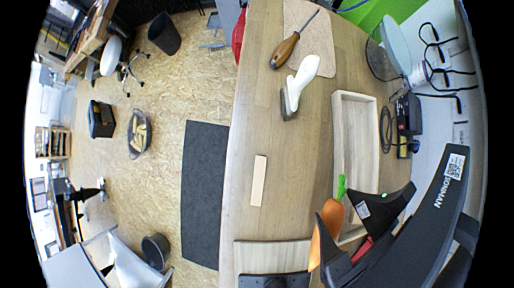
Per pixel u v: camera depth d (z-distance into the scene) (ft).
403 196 0.207
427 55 0.553
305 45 0.982
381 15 1.112
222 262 0.991
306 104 0.991
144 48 3.943
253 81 0.991
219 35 3.943
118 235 3.943
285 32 0.982
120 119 3.943
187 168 3.927
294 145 0.991
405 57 0.583
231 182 0.991
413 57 0.843
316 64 0.416
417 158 0.902
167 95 3.943
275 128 0.991
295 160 0.991
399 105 0.911
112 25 1.476
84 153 3.943
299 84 0.562
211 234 3.927
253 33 0.991
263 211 0.991
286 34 0.982
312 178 0.991
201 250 3.927
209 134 3.927
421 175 0.801
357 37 0.991
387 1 0.838
